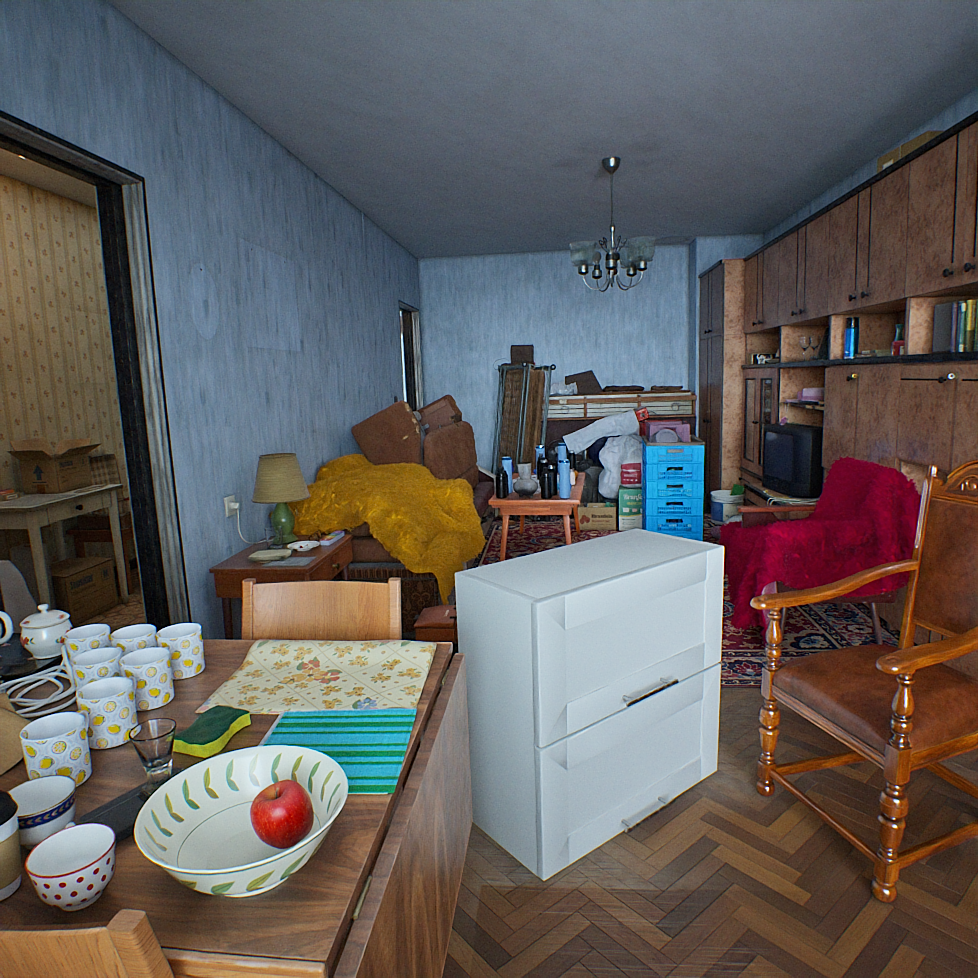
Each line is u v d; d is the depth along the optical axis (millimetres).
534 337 7063
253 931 650
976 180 2396
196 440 2665
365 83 2849
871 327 3813
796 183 4609
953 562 1841
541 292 6977
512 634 1663
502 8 2294
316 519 3256
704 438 6393
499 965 1445
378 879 751
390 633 1500
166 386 2460
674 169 4236
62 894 654
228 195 2946
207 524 2738
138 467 2478
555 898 1635
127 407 2455
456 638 2952
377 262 5453
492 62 2702
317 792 805
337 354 4420
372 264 5302
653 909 1584
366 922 689
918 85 2984
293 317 3682
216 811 796
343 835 793
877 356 3488
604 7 2306
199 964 617
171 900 693
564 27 2438
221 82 2763
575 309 6971
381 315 5555
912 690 1640
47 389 4080
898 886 1606
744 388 5626
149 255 2357
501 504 4304
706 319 6182
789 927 1506
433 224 5539
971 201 2434
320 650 1314
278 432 3462
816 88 3020
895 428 3080
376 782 896
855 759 2039
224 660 1326
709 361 6108
